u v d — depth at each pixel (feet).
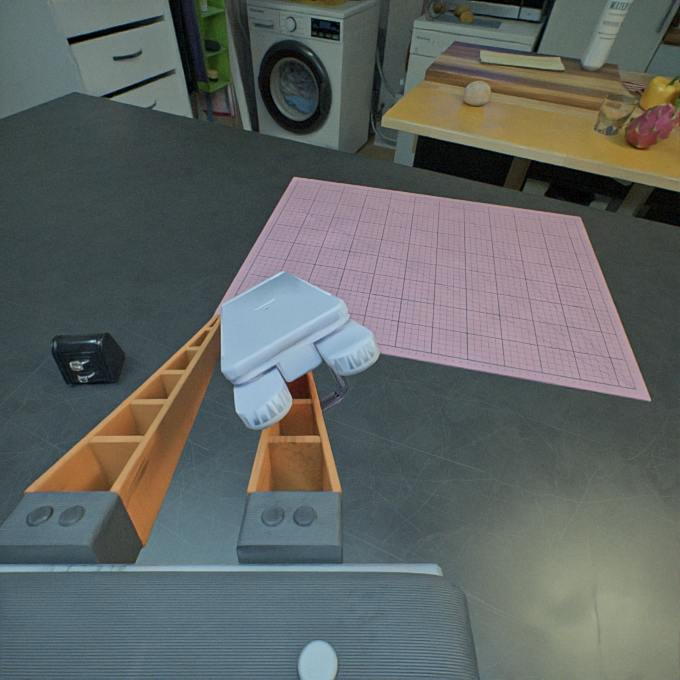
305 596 0.211
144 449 0.320
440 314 1.967
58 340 1.504
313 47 7.267
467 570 1.233
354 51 7.539
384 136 9.493
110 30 4.929
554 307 2.039
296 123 8.285
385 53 8.441
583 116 3.348
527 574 1.233
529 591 1.203
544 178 3.922
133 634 0.196
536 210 2.688
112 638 0.195
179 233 2.335
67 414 1.526
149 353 1.739
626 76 4.191
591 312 2.026
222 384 1.649
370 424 1.557
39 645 0.193
